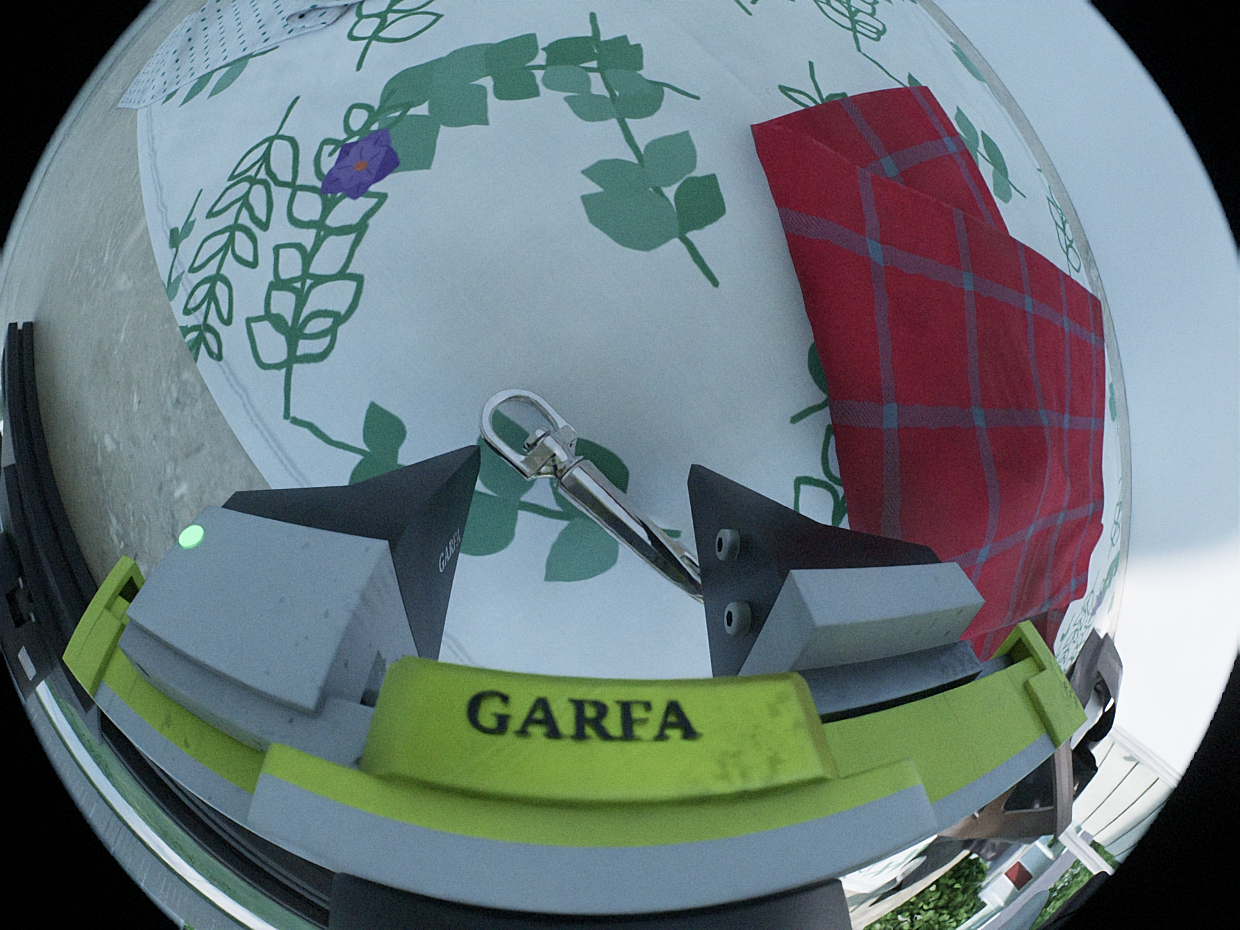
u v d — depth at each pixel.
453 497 0.091
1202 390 0.074
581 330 0.120
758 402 0.129
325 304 0.108
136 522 0.103
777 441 0.132
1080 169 0.115
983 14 0.084
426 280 0.112
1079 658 0.210
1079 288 0.148
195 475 0.108
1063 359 0.150
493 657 0.131
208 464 0.108
